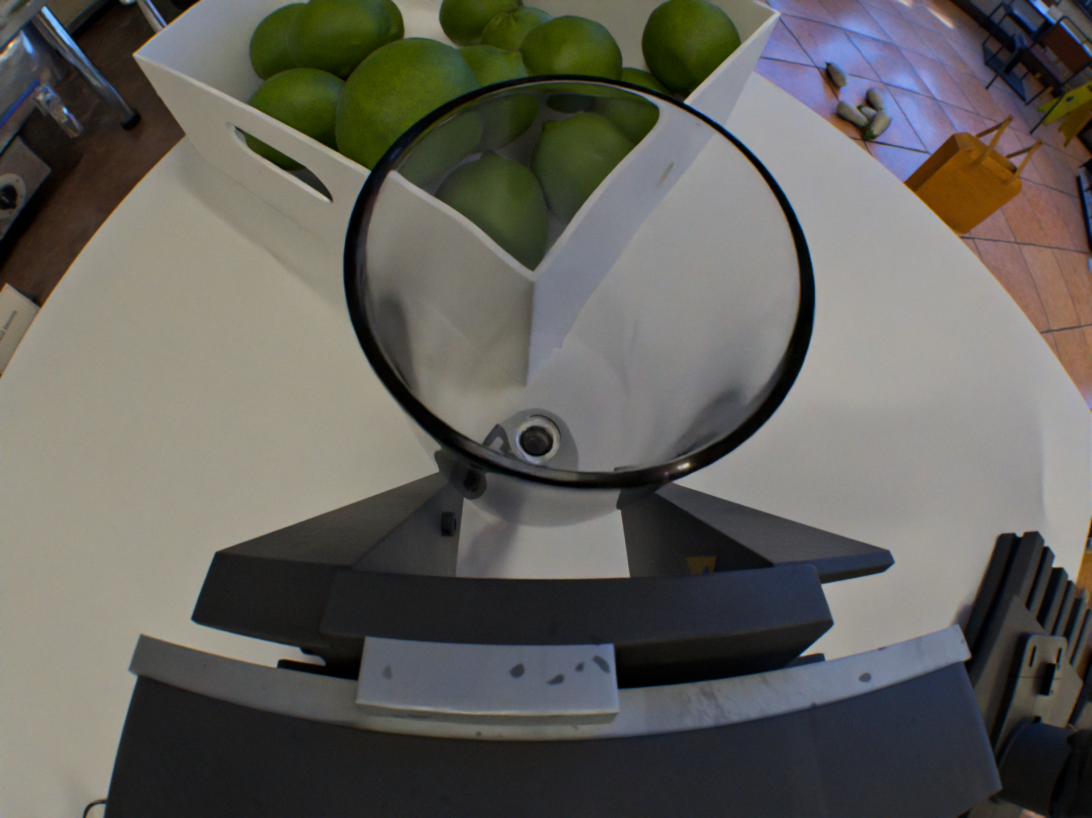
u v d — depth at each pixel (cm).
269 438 25.0
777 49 160.9
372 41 21.8
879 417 28.2
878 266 31.1
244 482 24.3
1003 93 193.5
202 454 24.4
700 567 7.6
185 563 22.8
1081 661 108.4
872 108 158.6
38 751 17.0
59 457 23.1
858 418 28.0
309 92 20.0
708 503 9.4
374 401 26.0
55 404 23.8
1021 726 17.6
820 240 31.0
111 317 25.7
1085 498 28.7
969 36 211.8
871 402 28.4
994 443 28.7
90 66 28.3
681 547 8.8
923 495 27.2
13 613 19.6
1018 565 23.4
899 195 33.4
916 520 26.8
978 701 19.5
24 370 24.0
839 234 31.3
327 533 6.3
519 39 25.6
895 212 32.8
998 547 26.4
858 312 29.9
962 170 117.6
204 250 27.3
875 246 31.5
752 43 19.9
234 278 27.0
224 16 21.2
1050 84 152.7
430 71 14.6
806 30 169.3
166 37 18.6
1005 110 186.3
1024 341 31.6
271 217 28.2
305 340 26.4
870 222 32.1
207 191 28.4
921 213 33.2
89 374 24.6
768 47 160.4
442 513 11.0
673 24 21.4
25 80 22.9
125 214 27.6
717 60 22.1
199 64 22.5
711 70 22.5
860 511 26.6
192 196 28.3
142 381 25.0
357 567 5.2
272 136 17.3
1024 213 159.3
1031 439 29.3
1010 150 172.9
